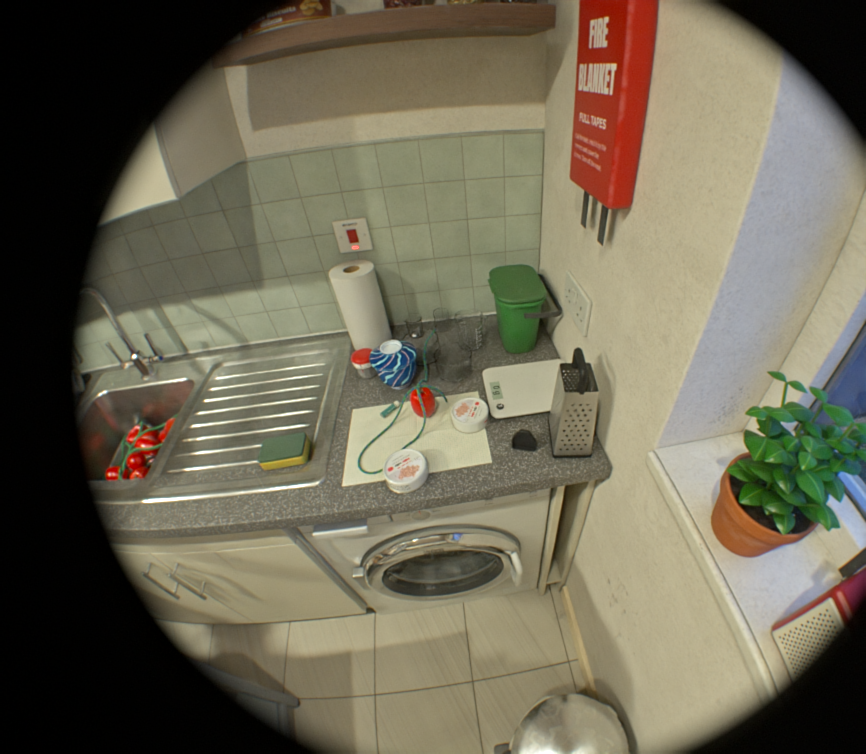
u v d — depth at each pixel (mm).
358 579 966
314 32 511
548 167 874
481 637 1246
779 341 453
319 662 1168
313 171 817
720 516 427
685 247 421
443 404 871
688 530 467
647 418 571
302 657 1176
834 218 342
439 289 1080
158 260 860
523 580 1261
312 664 1161
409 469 704
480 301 1131
